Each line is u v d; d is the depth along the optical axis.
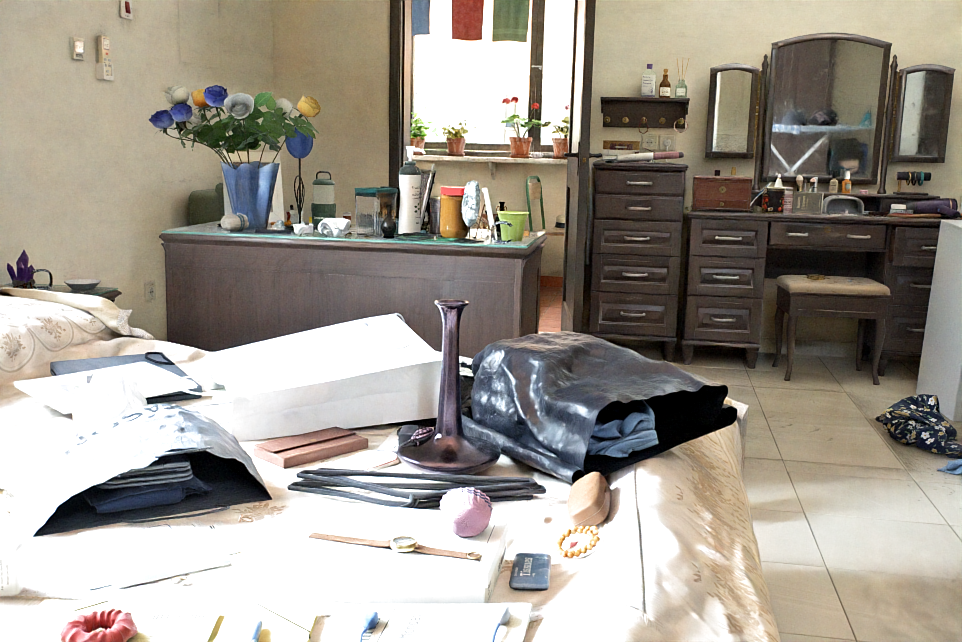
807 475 3.414
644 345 5.542
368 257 2.984
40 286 3.362
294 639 1.166
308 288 3.032
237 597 1.291
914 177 5.084
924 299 4.838
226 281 3.071
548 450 1.764
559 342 1.939
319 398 1.973
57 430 1.990
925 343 4.401
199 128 3.045
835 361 5.266
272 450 1.815
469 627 1.178
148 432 1.584
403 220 3.098
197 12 4.695
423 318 2.988
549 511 1.616
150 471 1.591
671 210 5.011
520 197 7.676
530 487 1.671
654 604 1.229
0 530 1.491
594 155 4.547
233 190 3.392
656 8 5.258
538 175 7.626
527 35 6.821
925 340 4.402
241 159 3.416
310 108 3.049
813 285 4.700
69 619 1.191
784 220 4.872
